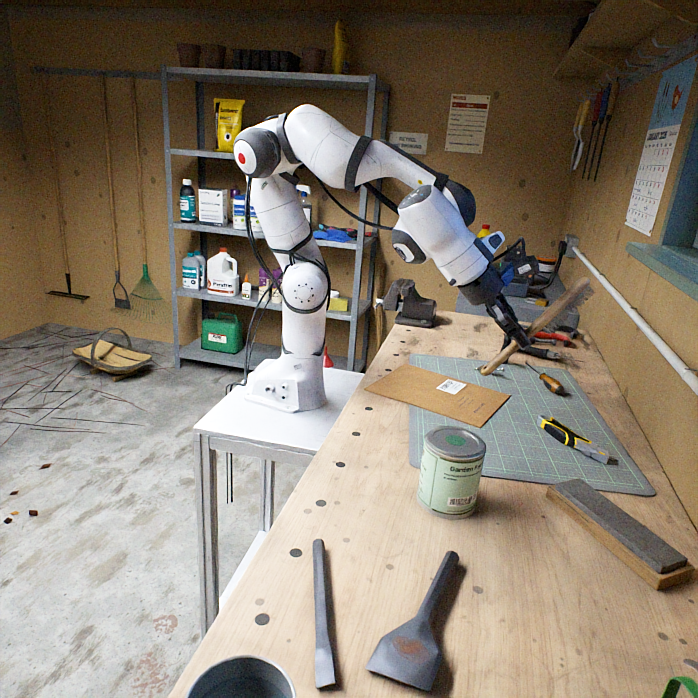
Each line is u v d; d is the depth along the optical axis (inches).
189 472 95.66
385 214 126.91
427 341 65.14
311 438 49.64
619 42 72.43
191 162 134.87
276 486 93.63
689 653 25.47
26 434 103.49
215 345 137.56
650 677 24.11
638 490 37.90
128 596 69.21
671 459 40.19
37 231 153.41
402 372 54.87
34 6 131.87
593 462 41.05
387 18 113.33
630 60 75.24
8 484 88.82
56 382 125.37
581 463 40.78
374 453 40.22
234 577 66.45
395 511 33.92
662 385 44.29
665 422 42.44
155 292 150.13
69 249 152.67
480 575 29.25
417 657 23.40
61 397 118.62
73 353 128.55
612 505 34.07
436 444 33.00
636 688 23.55
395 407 47.71
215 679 19.75
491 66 111.40
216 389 128.01
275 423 51.80
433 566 29.63
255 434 49.59
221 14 121.46
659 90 58.55
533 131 113.37
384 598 27.26
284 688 19.59
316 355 53.82
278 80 112.12
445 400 49.24
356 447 40.84
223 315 147.04
